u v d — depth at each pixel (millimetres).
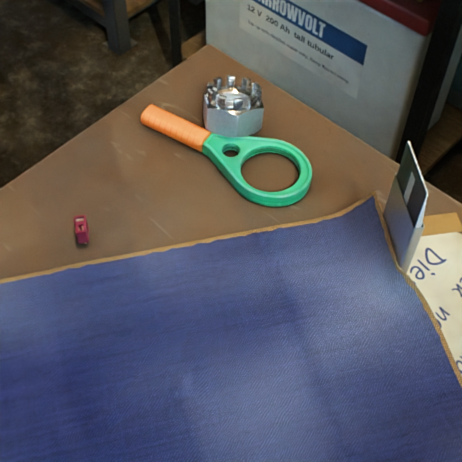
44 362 504
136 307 530
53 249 560
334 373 502
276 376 501
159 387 495
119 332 518
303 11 1380
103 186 595
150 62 1791
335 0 1308
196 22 1878
